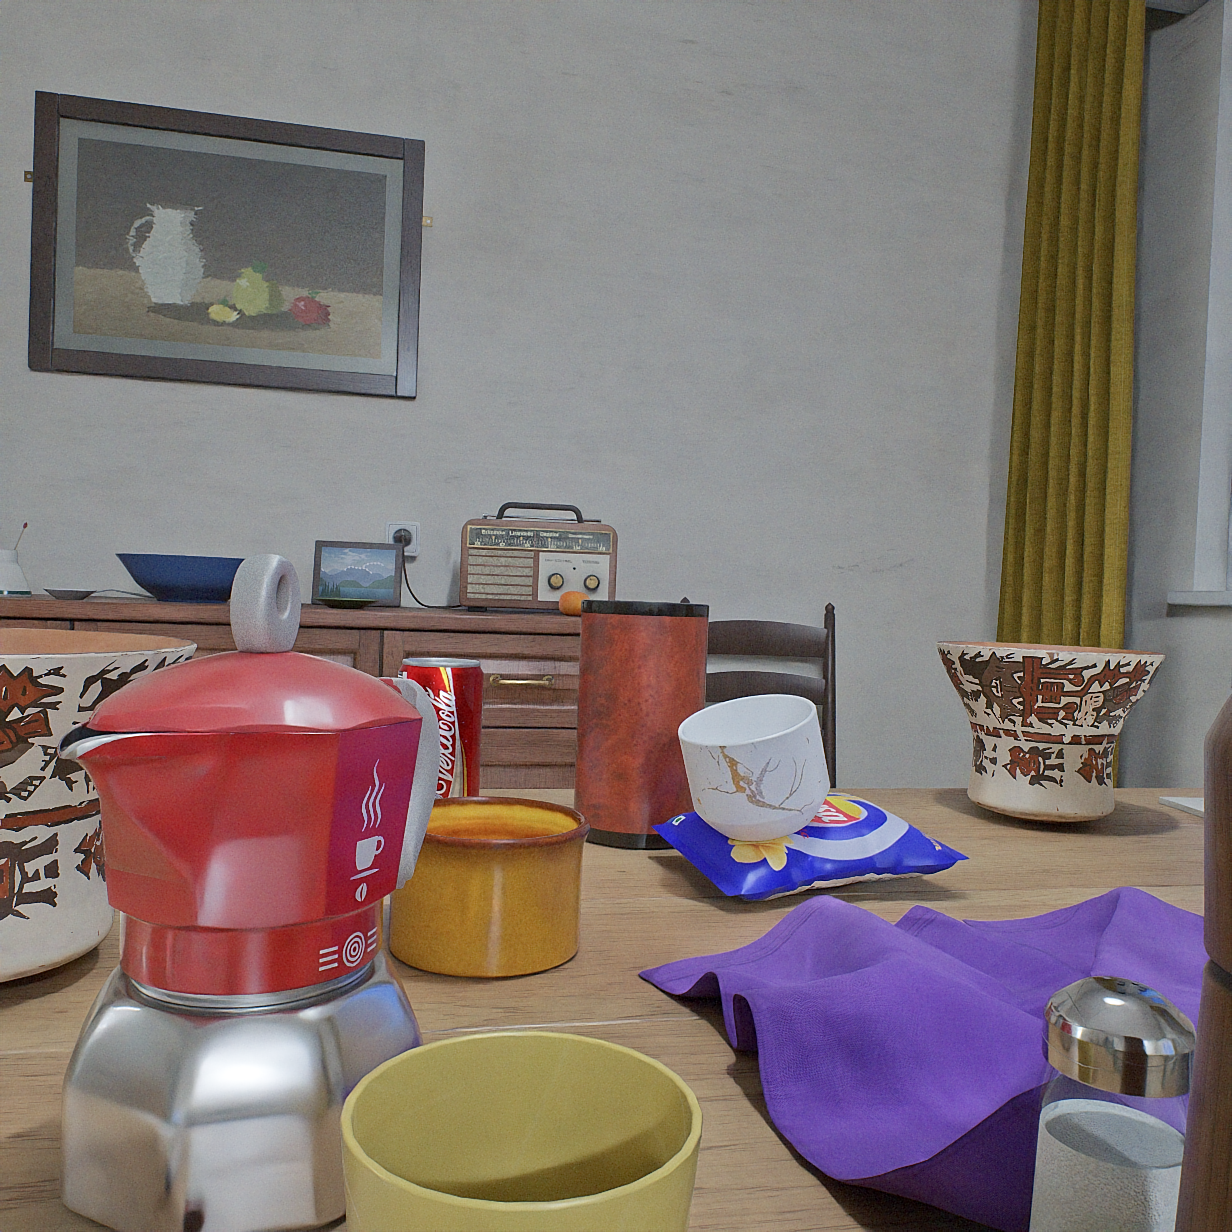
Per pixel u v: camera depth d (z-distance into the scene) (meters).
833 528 2.544
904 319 2.566
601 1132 0.232
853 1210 0.304
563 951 0.494
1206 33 2.200
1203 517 2.183
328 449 2.287
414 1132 0.225
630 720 0.723
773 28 2.472
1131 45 2.146
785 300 2.499
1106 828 0.860
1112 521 2.145
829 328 2.525
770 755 0.595
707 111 2.444
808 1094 0.360
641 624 0.721
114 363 2.168
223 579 1.917
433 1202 0.173
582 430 2.405
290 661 0.309
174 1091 0.273
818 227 2.511
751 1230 0.293
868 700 2.578
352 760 0.291
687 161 2.437
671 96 2.424
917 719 2.607
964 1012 0.395
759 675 2.455
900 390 2.570
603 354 2.410
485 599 2.068
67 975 0.458
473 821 0.558
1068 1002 0.249
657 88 2.417
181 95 2.201
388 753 0.306
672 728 0.727
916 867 0.625
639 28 2.404
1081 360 2.259
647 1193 0.179
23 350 2.152
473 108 2.330
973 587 2.629
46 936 0.431
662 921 0.568
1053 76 2.388
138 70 2.182
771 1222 0.297
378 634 1.855
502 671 1.906
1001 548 2.642
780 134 2.483
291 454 2.271
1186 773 2.186
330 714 0.289
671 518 2.456
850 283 2.533
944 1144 0.336
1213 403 2.179
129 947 0.296
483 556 2.062
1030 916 0.604
